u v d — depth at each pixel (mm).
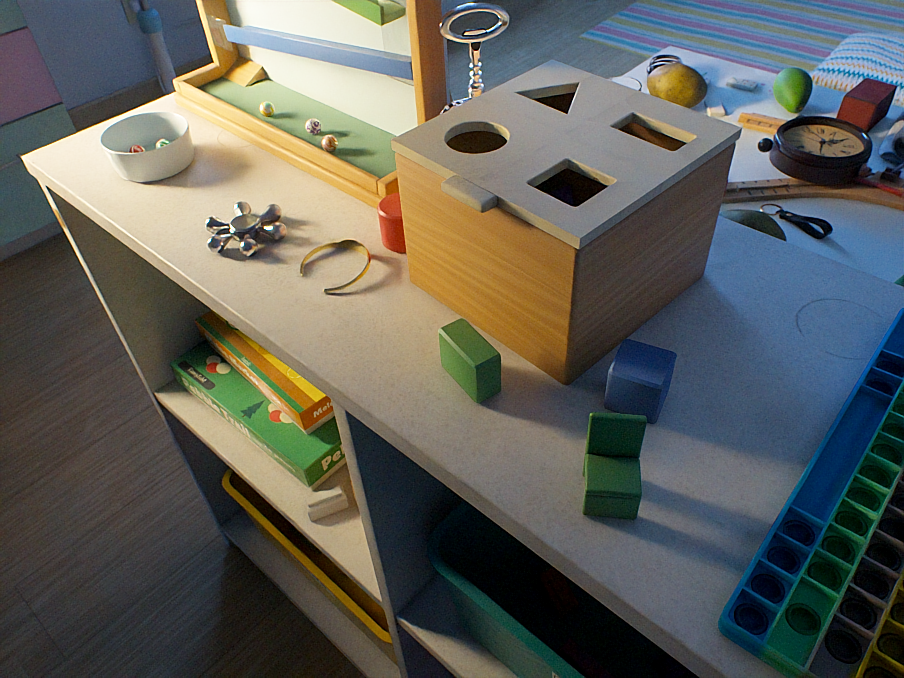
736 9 2979
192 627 1232
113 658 1202
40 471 1483
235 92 830
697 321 549
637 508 422
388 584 735
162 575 1303
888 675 357
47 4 2299
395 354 540
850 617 382
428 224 531
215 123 806
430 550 668
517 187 458
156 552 1337
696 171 481
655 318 554
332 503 863
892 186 1026
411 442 481
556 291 459
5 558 1345
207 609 1253
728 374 510
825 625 370
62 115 1901
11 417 1592
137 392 1626
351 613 1077
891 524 416
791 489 441
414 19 592
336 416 564
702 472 453
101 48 2474
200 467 1175
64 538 1368
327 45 691
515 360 530
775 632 374
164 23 2591
